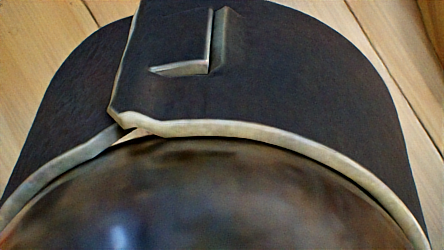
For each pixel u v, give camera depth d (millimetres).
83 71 168
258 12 175
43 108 174
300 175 124
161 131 133
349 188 130
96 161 133
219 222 111
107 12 337
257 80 147
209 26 160
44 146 146
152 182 119
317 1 320
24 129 346
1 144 348
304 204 118
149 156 126
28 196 141
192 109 136
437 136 314
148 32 163
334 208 120
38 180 139
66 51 341
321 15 320
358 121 151
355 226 120
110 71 160
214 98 139
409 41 314
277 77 150
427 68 314
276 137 133
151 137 138
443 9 308
